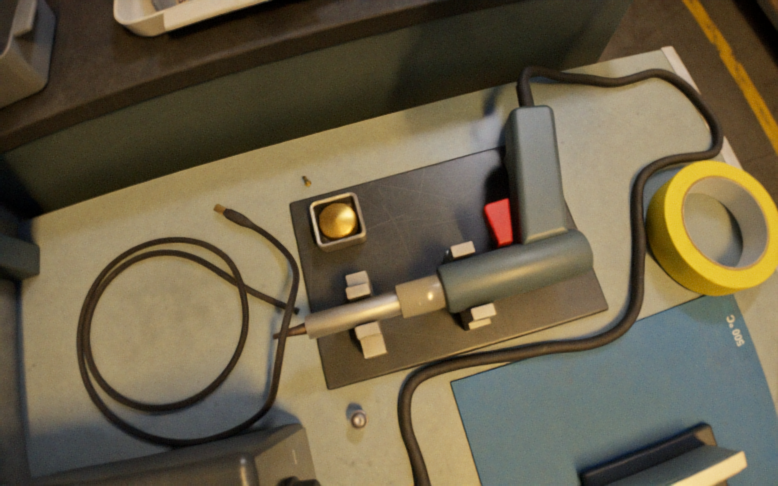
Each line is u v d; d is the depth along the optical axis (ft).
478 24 1.086
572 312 1.029
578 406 0.971
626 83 1.217
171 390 1.047
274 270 1.127
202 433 1.012
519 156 0.962
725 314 1.007
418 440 0.981
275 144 1.244
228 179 1.218
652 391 0.968
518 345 1.033
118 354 1.082
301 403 1.022
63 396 1.055
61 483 0.638
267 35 0.958
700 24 4.825
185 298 1.119
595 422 0.957
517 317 1.034
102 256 1.170
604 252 1.088
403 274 1.083
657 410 0.954
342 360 1.028
